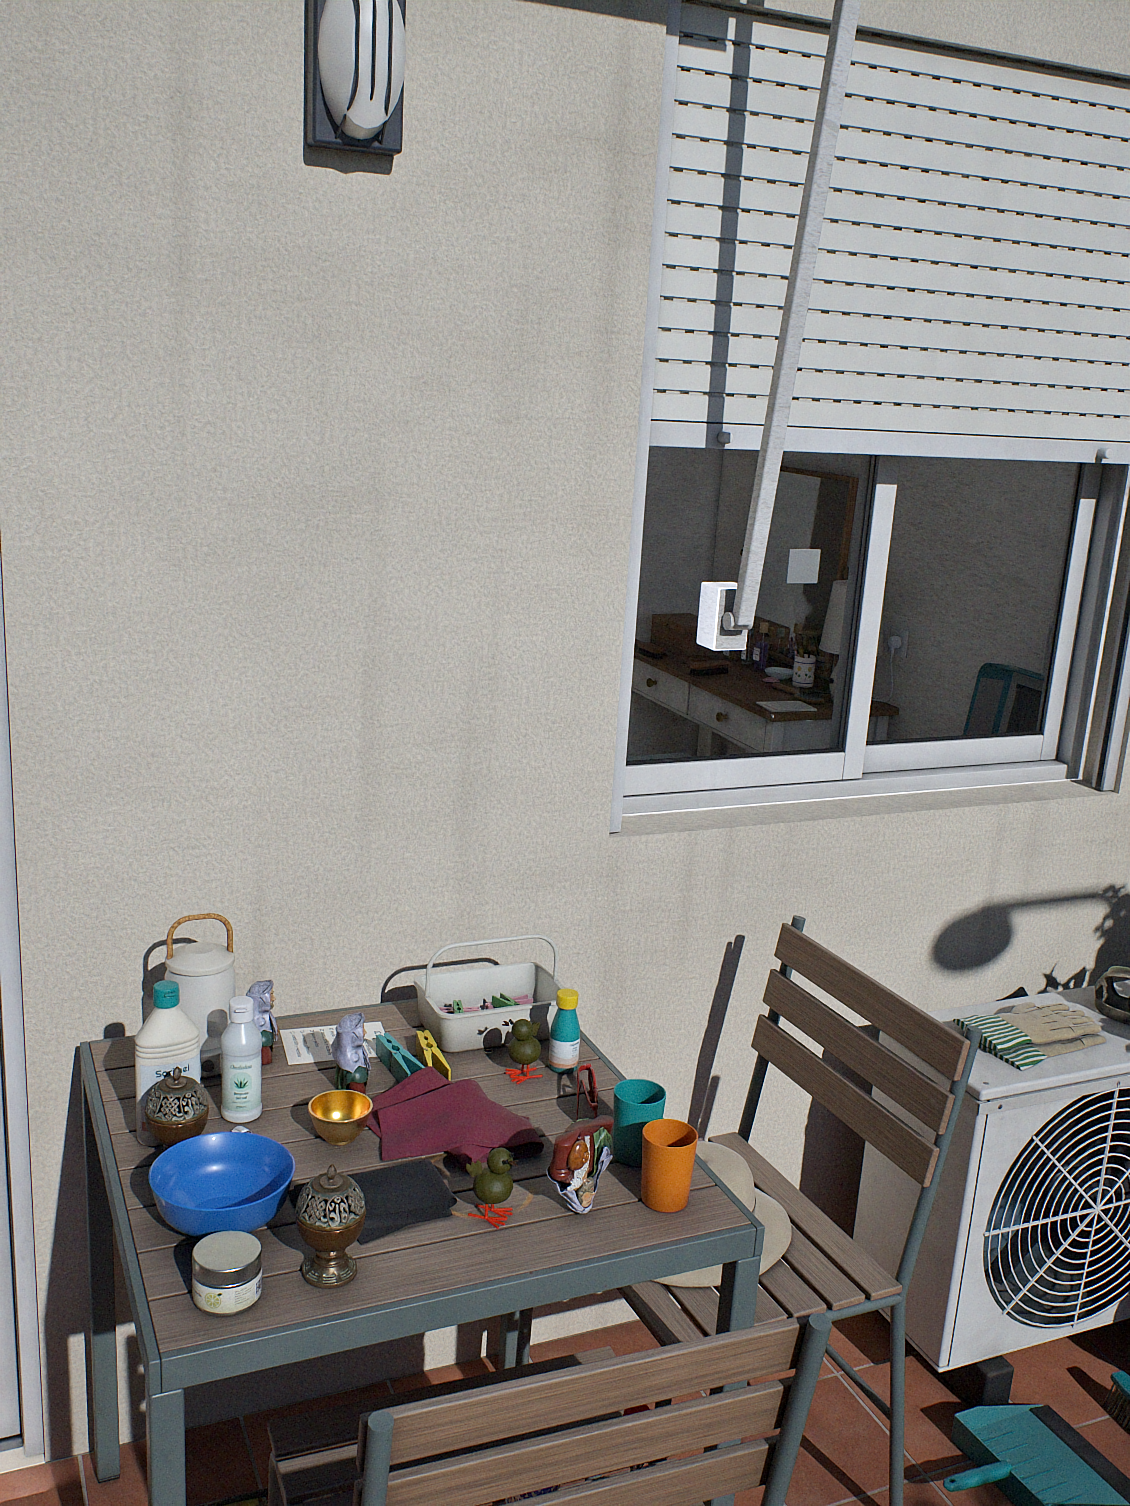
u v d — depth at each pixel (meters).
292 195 1.824
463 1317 1.497
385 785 2.098
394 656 2.049
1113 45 2.263
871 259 2.218
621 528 2.141
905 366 2.296
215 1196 1.618
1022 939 2.722
